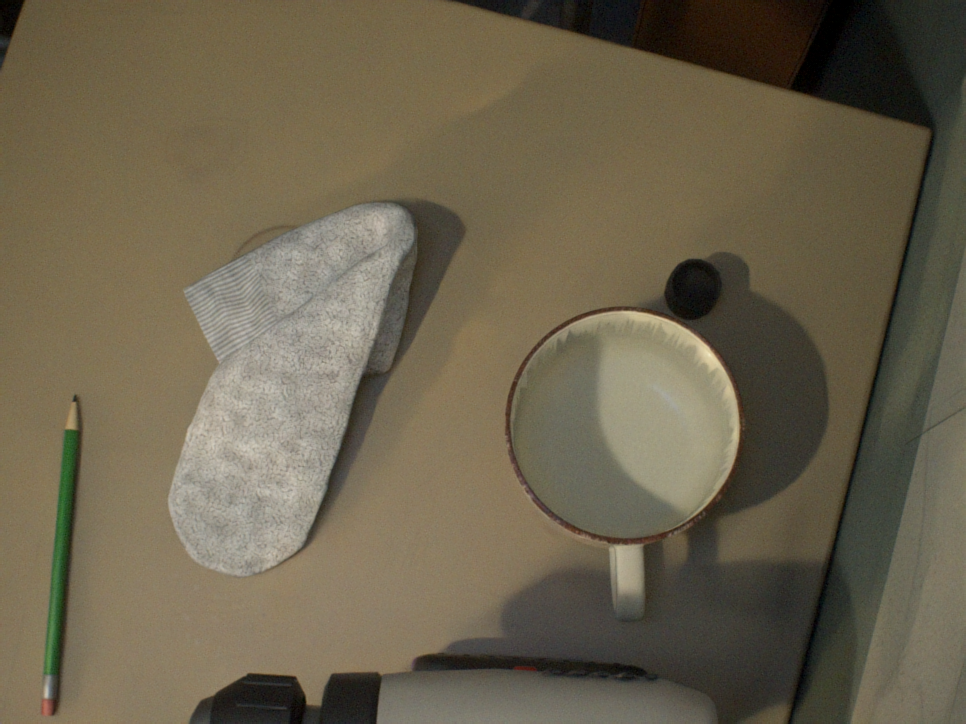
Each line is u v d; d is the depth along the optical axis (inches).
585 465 37.21
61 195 38.37
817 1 59.77
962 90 36.85
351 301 36.38
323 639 36.91
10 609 36.97
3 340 37.87
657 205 38.38
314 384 36.55
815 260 38.20
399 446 37.54
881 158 38.57
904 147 38.61
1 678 36.75
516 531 37.27
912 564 29.43
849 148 38.60
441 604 37.03
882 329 37.99
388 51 38.90
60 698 36.69
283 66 38.84
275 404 36.56
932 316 33.64
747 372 37.82
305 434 36.64
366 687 27.94
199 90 38.75
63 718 36.62
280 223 38.29
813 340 37.93
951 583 26.31
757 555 37.21
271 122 38.64
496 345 37.89
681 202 38.39
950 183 35.44
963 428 28.37
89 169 38.47
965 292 31.10
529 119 38.67
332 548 37.20
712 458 36.84
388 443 37.55
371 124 38.64
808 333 37.95
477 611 37.01
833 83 65.24
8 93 38.74
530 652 36.88
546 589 37.09
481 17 39.03
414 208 38.35
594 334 36.28
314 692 36.74
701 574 37.15
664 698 27.80
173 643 36.88
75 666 36.79
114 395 37.69
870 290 38.10
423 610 37.01
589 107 38.72
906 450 32.66
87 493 37.36
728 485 34.26
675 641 36.93
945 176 36.24
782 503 37.38
